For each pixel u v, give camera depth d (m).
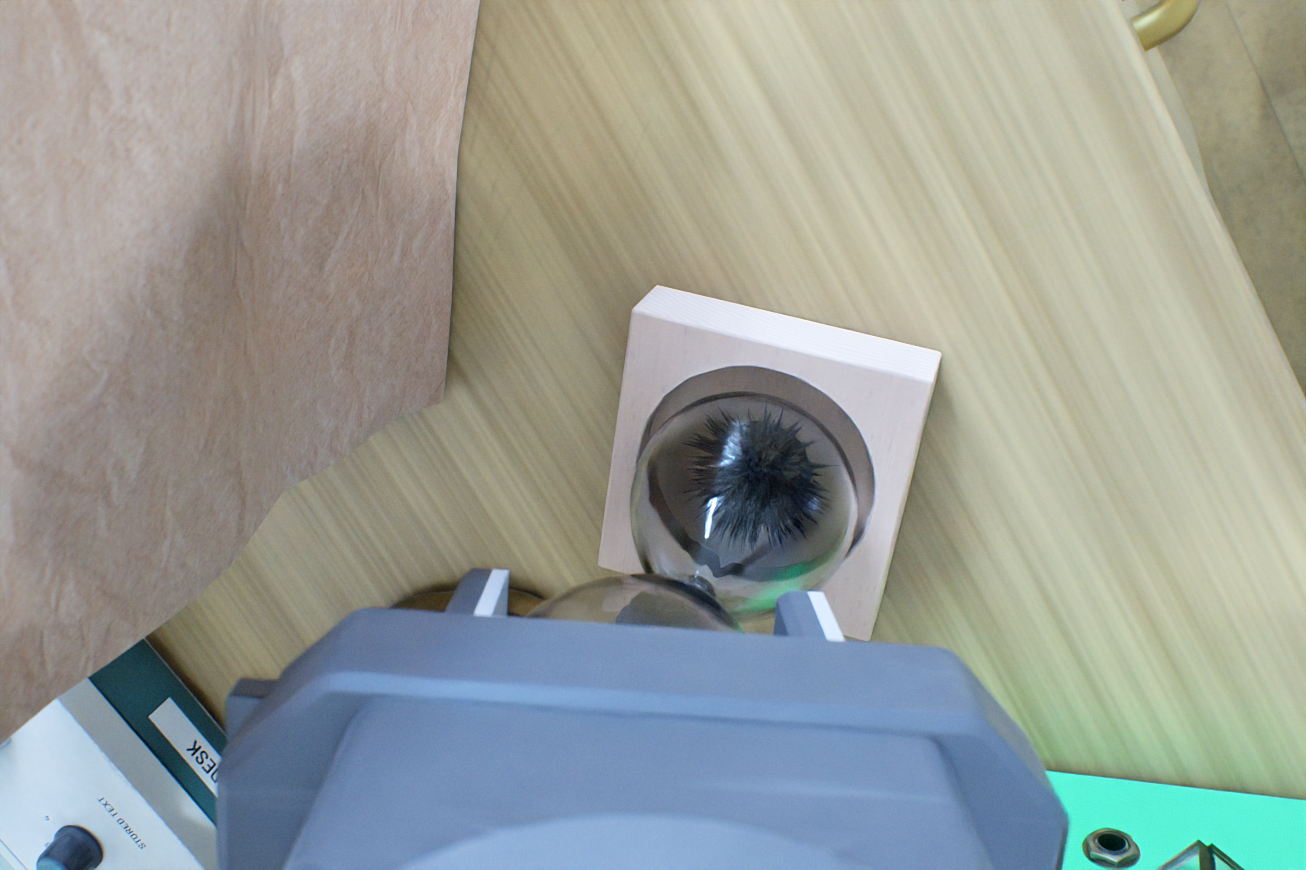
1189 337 0.343
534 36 0.359
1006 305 0.352
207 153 0.249
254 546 0.457
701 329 0.354
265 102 0.281
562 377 0.398
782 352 0.350
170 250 0.245
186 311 0.258
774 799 0.168
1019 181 0.339
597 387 0.396
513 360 0.400
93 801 0.459
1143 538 0.368
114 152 0.226
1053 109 0.330
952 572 0.388
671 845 0.123
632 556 0.389
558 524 0.419
